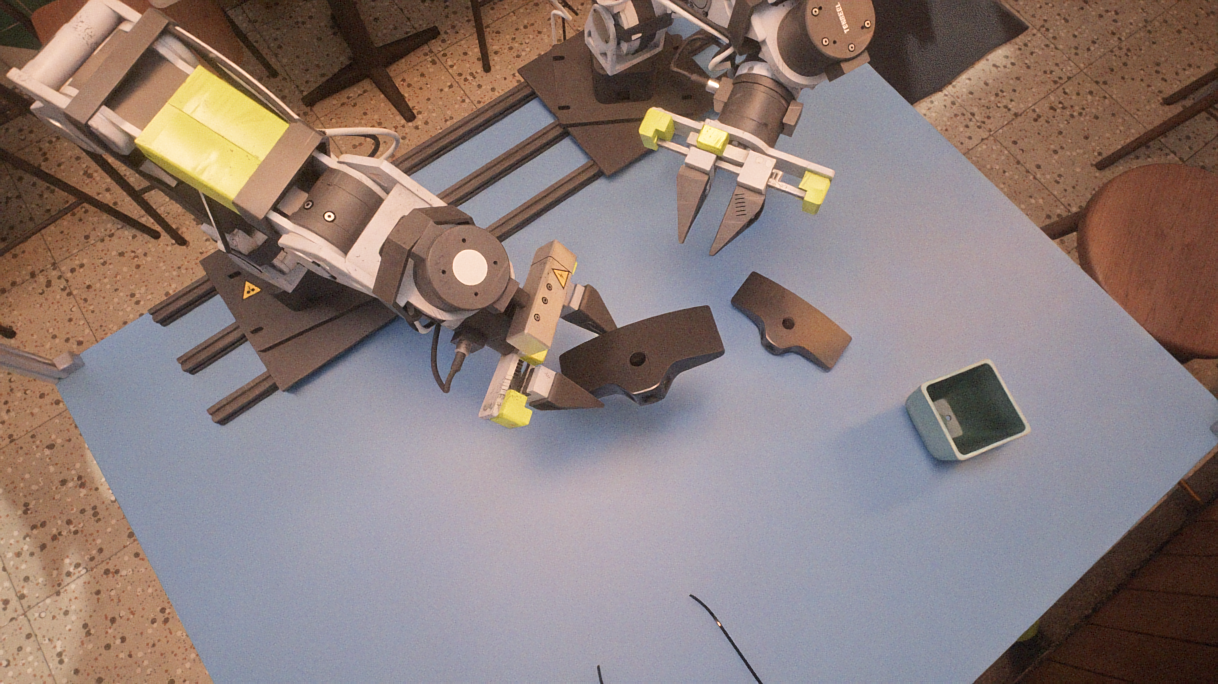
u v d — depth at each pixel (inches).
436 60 76.97
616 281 31.96
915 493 29.18
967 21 79.58
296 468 29.07
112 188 71.33
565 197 32.95
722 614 27.57
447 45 77.62
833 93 35.41
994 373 27.30
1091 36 79.54
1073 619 55.78
